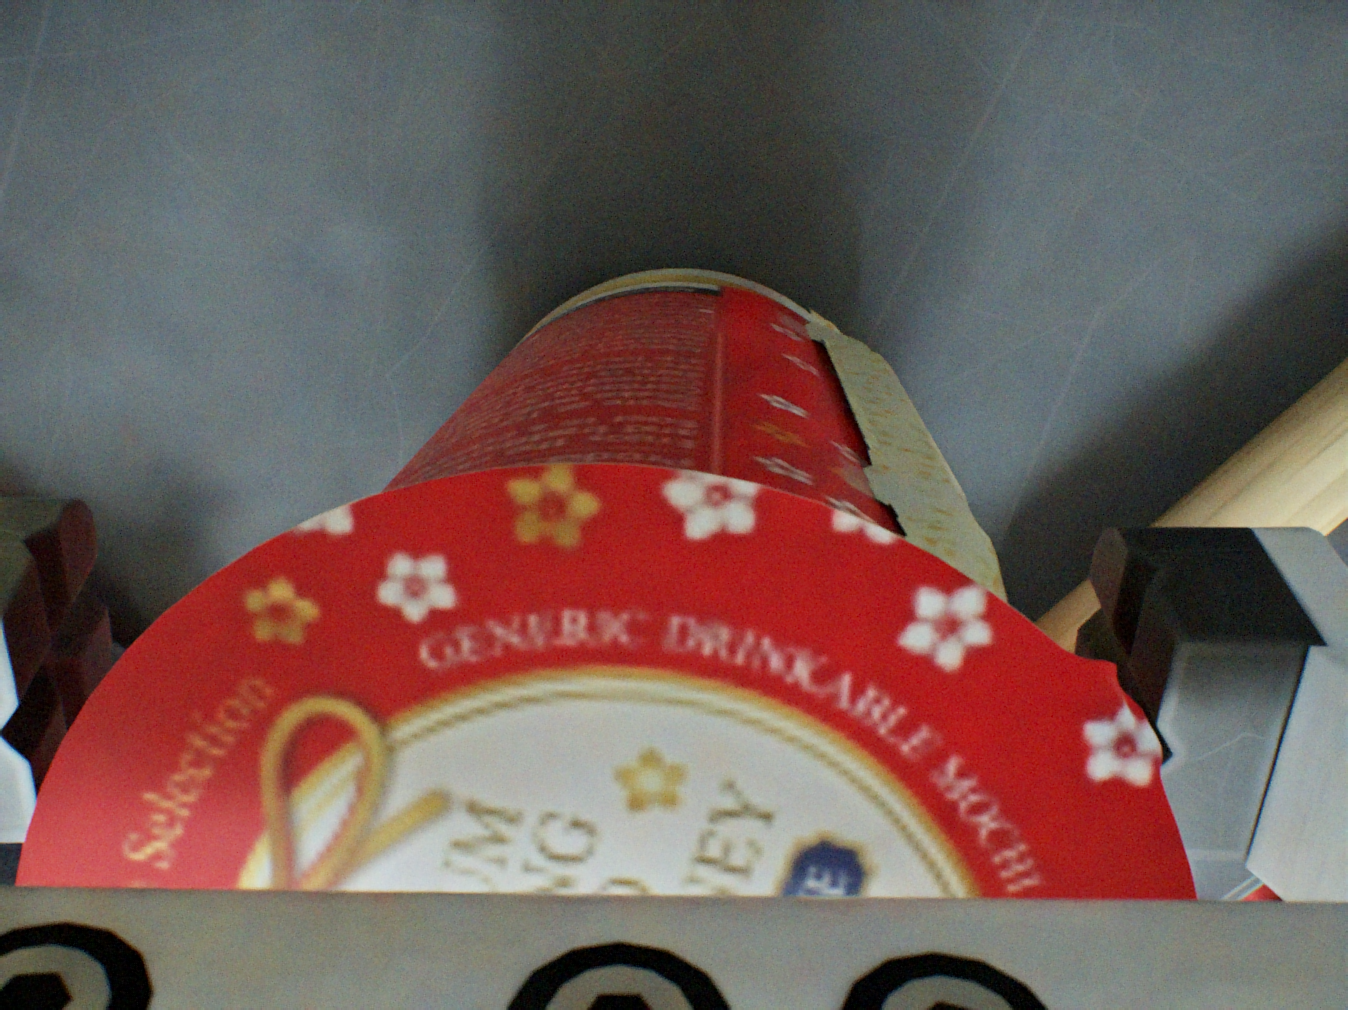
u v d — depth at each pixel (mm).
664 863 92
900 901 66
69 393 200
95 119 189
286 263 194
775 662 88
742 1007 60
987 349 194
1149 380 194
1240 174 186
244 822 92
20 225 194
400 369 198
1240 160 186
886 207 189
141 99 188
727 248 191
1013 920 65
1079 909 66
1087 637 118
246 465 202
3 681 97
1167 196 187
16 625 98
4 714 99
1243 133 185
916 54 183
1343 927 66
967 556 107
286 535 87
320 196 191
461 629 88
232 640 89
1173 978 62
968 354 194
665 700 89
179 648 89
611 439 108
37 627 101
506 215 191
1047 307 192
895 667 88
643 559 86
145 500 204
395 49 185
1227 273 190
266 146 190
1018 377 195
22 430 202
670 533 86
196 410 200
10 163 191
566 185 190
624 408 117
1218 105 184
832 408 138
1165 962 63
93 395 200
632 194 190
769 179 189
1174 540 110
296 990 59
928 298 192
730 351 143
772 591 87
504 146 188
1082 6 181
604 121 187
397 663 89
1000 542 202
